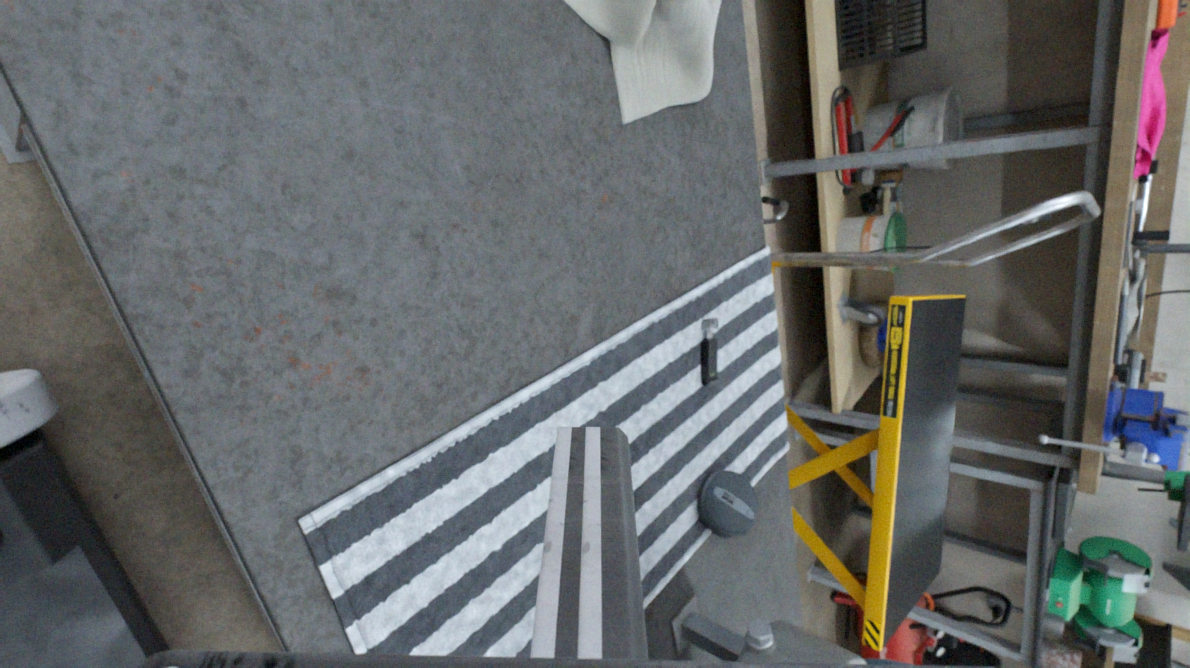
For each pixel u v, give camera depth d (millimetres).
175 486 808
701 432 613
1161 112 1305
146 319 267
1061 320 2049
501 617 435
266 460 309
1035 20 1807
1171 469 1354
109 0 248
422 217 362
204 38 273
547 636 74
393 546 364
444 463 386
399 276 355
